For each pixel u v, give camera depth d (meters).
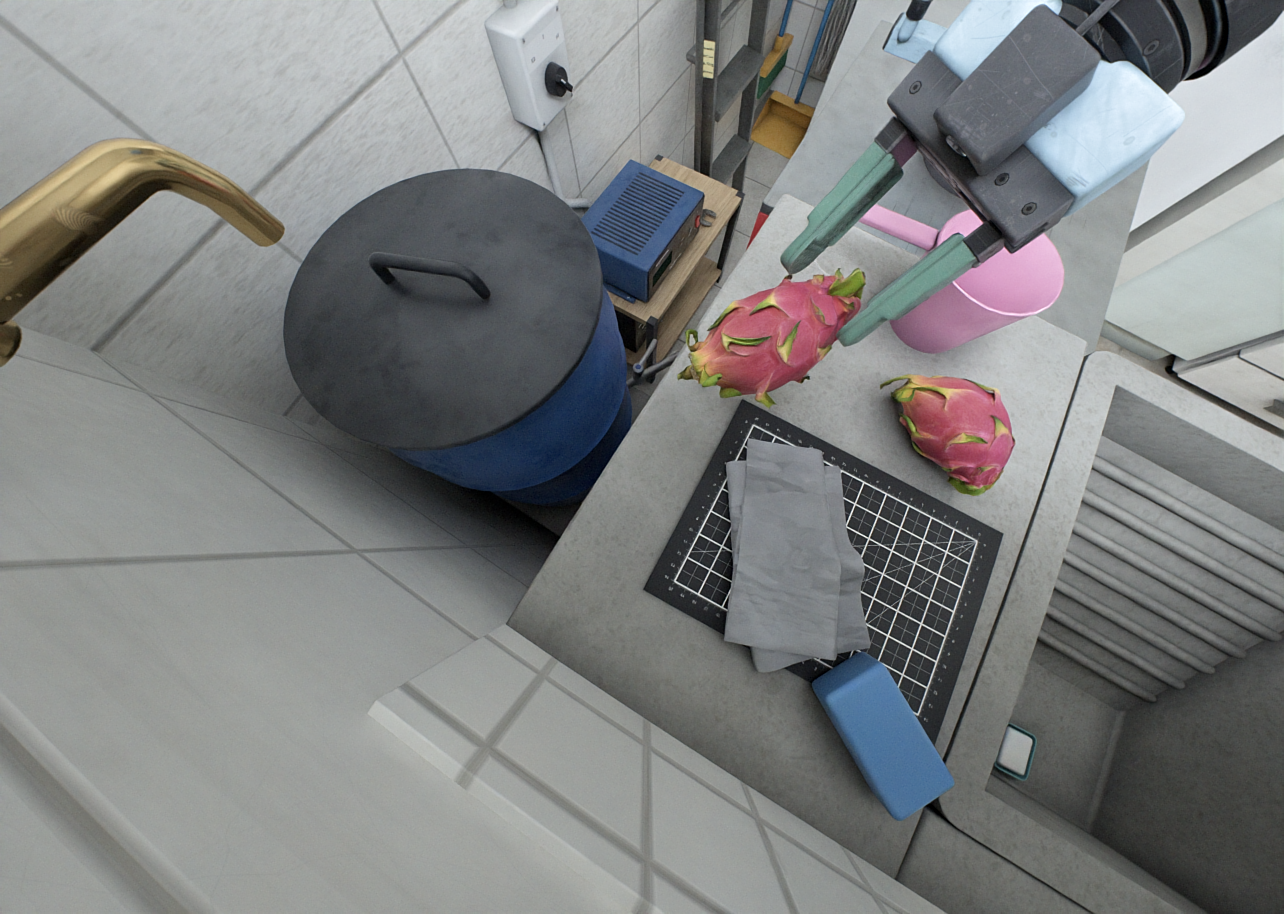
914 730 0.264
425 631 0.248
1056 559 0.329
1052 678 0.538
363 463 0.555
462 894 0.117
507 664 0.258
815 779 0.290
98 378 0.293
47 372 0.254
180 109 0.308
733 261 1.411
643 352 1.245
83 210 0.153
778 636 0.295
